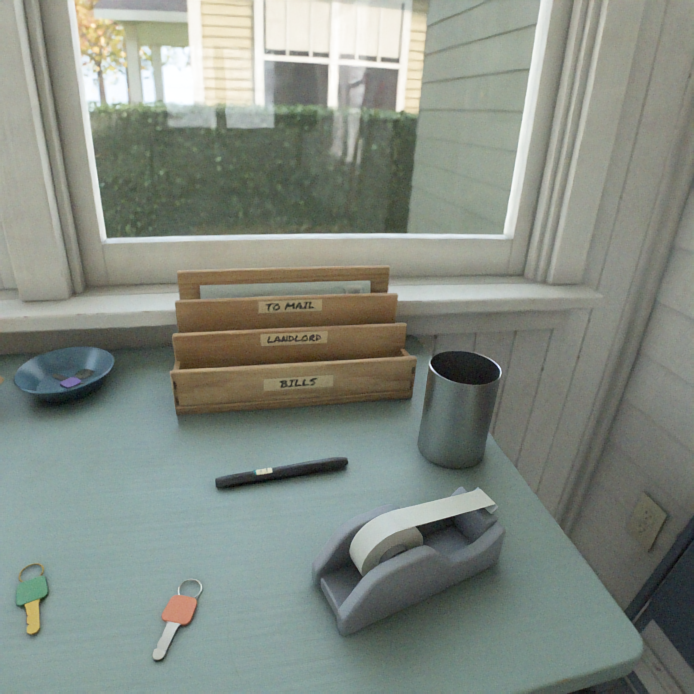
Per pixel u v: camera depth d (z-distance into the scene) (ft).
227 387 1.825
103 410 1.832
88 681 0.933
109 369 1.941
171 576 1.187
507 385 3.112
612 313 3.039
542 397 3.231
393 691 0.959
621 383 3.247
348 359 2.063
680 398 2.823
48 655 0.972
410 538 1.122
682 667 2.796
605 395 3.366
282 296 2.055
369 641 1.061
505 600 1.170
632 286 2.977
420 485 1.553
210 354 1.916
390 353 2.095
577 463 3.638
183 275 2.059
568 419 3.389
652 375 3.040
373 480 1.566
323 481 1.550
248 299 2.015
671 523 2.901
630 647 1.053
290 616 1.109
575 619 1.121
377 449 1.715
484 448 1.680
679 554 2.512
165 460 1.595
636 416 3.194
